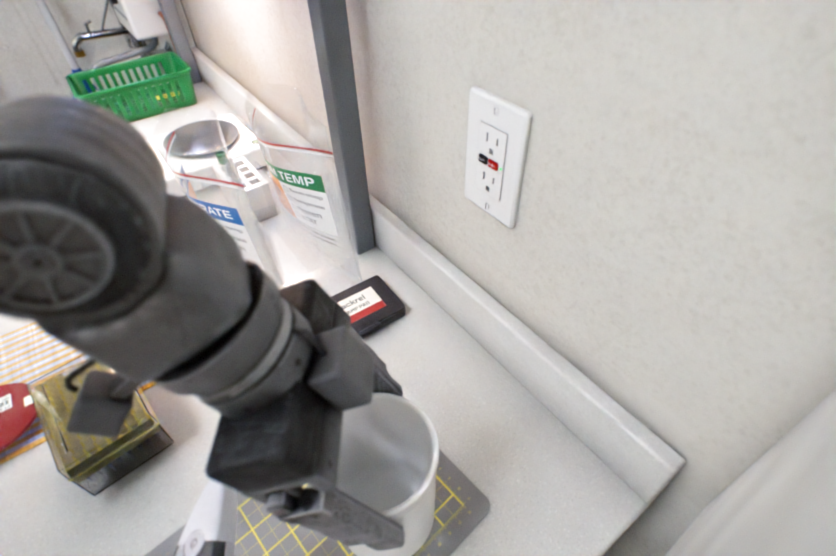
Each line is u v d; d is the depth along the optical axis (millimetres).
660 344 357
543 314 463
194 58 1127
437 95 449
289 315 232
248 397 216
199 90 1119
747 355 302
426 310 597
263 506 427
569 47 310
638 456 402
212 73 1046
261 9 713
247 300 196
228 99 1030
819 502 121
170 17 1044
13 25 1398
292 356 225
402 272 648
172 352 187
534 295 462
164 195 188
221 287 184
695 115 263
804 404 285
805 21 208
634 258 342
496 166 411
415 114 494
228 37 910
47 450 473
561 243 398
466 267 547
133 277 164
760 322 285
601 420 423
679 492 414
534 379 487
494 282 511
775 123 234
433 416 490
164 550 403
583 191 354
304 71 682
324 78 510
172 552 402
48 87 1527
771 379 296
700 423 359
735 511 232
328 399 249
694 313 321
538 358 463
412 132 515
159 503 433
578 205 364
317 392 244
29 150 136
